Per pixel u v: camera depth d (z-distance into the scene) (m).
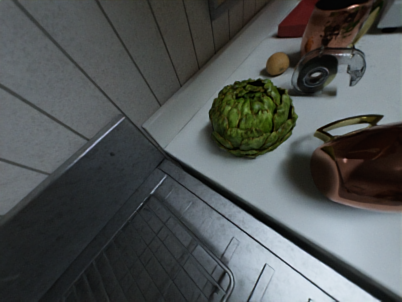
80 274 0.204
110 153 0.204
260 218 0.286
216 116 0.184
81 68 0.156
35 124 0.148
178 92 0.266
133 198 0.274
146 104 0.237
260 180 0.204
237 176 0.217
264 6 0.379
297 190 0.184
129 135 0.216
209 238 0.207
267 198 0.189
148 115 0.249
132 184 0.266
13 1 0.110
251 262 0.180
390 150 0.105
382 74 0.240
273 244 0.177
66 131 0.170
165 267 0.204
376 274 0.129
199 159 0.254
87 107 0.176
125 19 0.167
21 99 0.134
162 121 0.257
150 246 0.225
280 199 0.184
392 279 0.125
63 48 0.140
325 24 0.229
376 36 0.292
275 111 0.161
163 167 0.294
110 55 0.171
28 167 0.159
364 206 0.123
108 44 0.165
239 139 0.172
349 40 0.239
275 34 0.416
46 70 0.137
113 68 0.179
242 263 0.182
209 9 0.251
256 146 0.177
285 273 0.166
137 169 0.259
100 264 0.233
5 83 0.123
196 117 0.319
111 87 0.186
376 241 0.140
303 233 0.159
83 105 0.172
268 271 0.169
